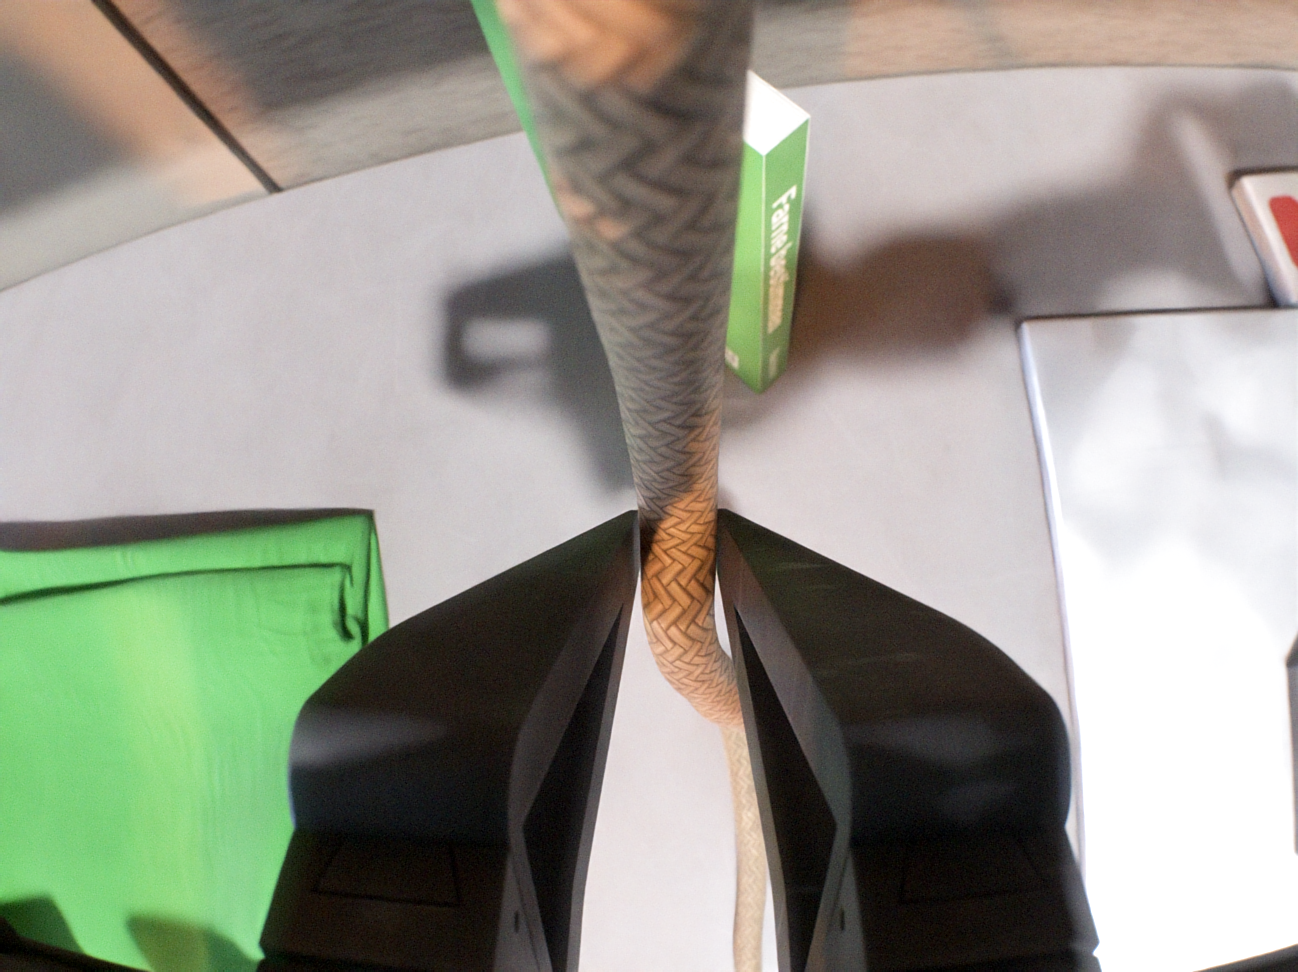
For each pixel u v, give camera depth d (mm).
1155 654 341
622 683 371
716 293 63
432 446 397
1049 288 387
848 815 71
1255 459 352
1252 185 371
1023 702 73
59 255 433
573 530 384
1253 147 393
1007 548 368
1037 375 368
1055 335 370
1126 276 386
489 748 71
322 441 402
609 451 390
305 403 407
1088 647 345
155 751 370
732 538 127
